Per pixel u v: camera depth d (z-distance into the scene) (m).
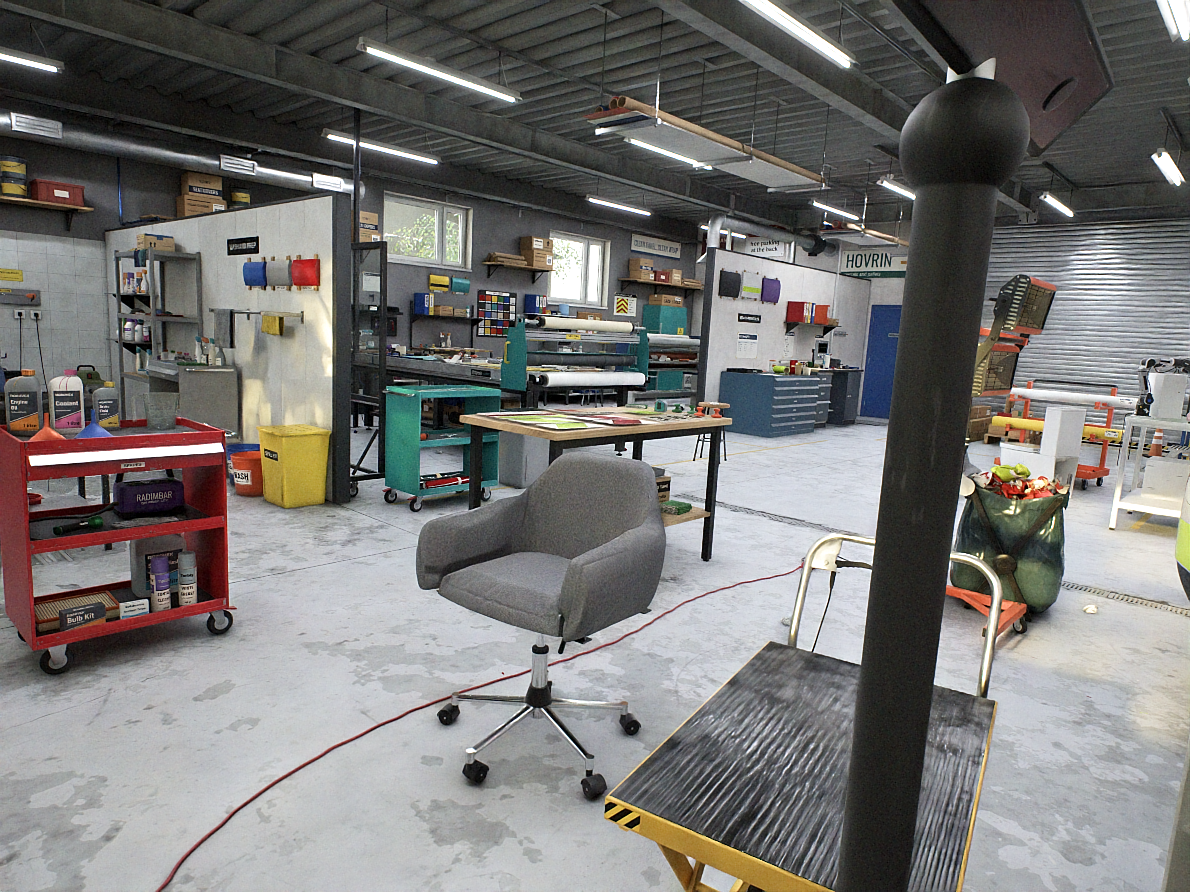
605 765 2.281
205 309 6.652
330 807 2.017
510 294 12.813
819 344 12.085
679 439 9.616
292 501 5.113
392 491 5.386
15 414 2.700
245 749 2.263
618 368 11.795
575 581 1.930
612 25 6.116
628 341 7.893
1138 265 11.123
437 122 8.275
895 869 0.197
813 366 12.312
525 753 2.322
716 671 2.967
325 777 2.147
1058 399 7.922
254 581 3.683
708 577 4.127
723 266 10.401
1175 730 2.701
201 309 6.696
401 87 7.860
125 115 8.210
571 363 7.317
